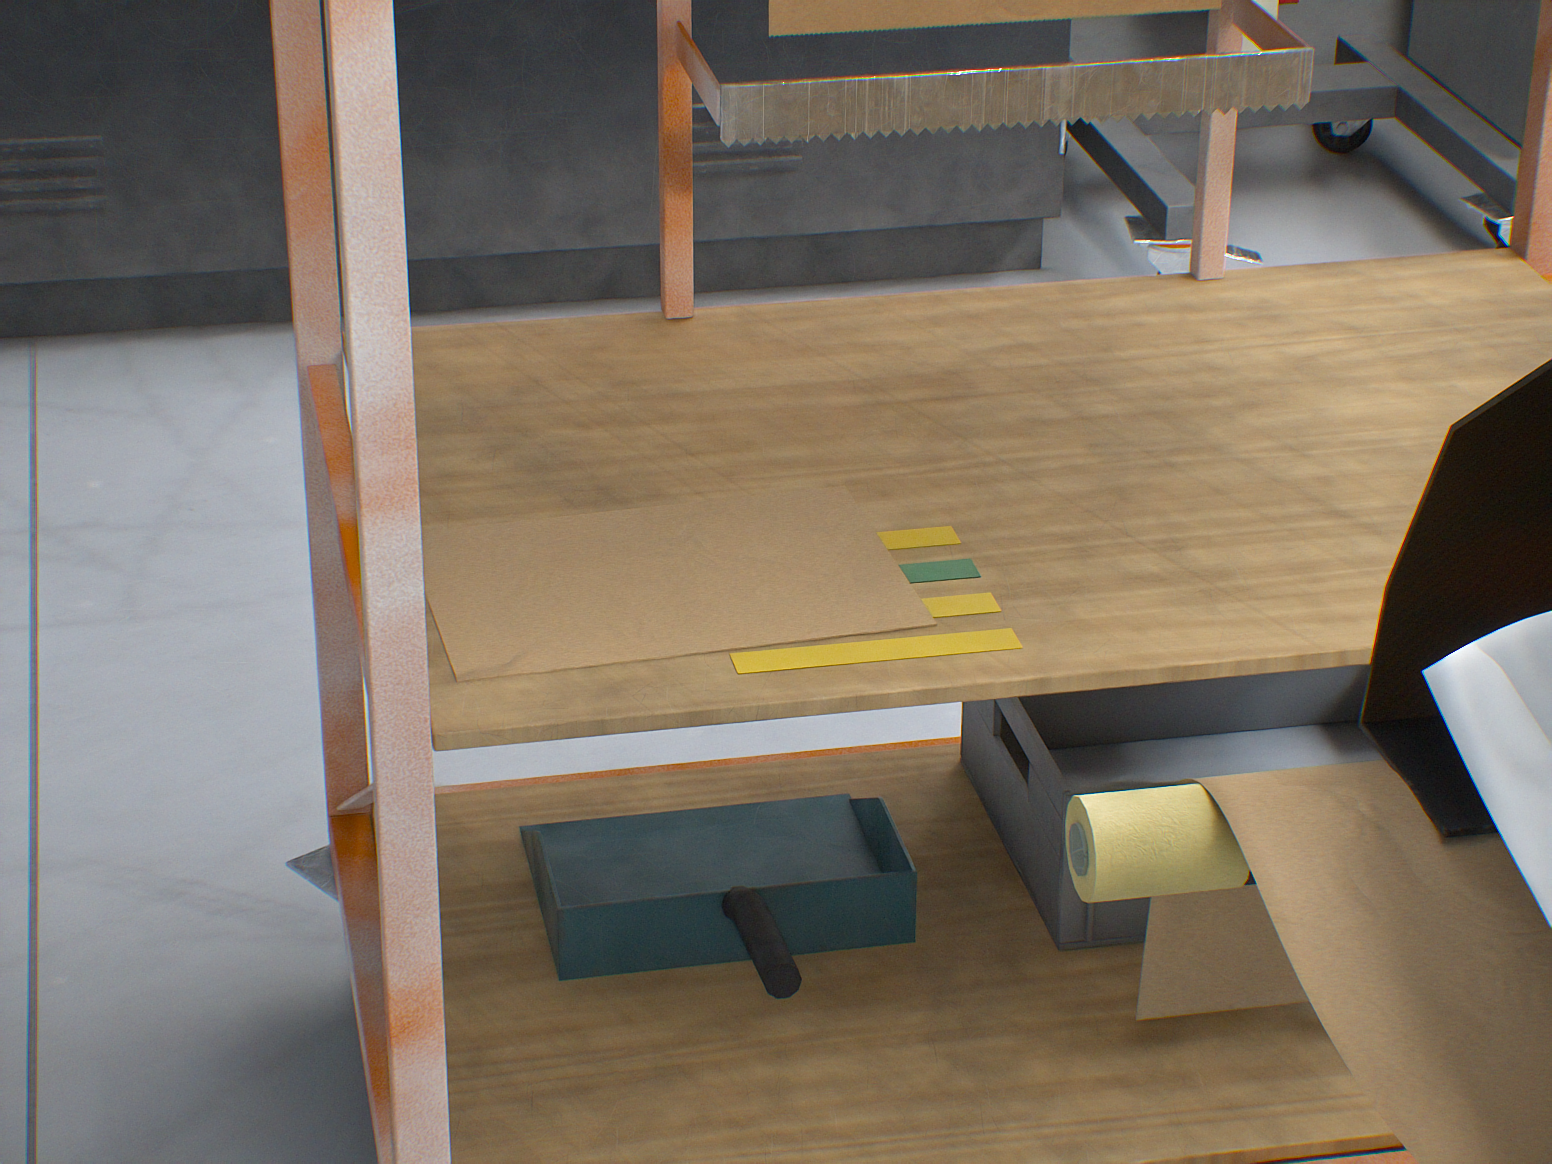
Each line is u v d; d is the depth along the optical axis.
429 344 2.158
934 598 1.822
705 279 3.672
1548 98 2.256
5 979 2.414
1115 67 2.018
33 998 2.394
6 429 3.318
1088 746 2.377
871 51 3.523
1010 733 2.358
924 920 2.174
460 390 2.089
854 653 1.761
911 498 1.944
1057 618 1.802
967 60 3.550
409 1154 1.790
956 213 3.629
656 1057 2.029
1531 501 1.452
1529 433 1.412
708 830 2.271
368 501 1.609
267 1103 2.274
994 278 3.723
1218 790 1.469
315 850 2.333
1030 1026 2.062
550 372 2.117
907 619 1.795
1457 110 3.822
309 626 2.928
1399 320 2.204
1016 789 2.209
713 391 2.090
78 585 3.000
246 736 2.745
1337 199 3.963
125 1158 2.218
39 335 3.544
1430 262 2.303
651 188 3.541
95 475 3.219
